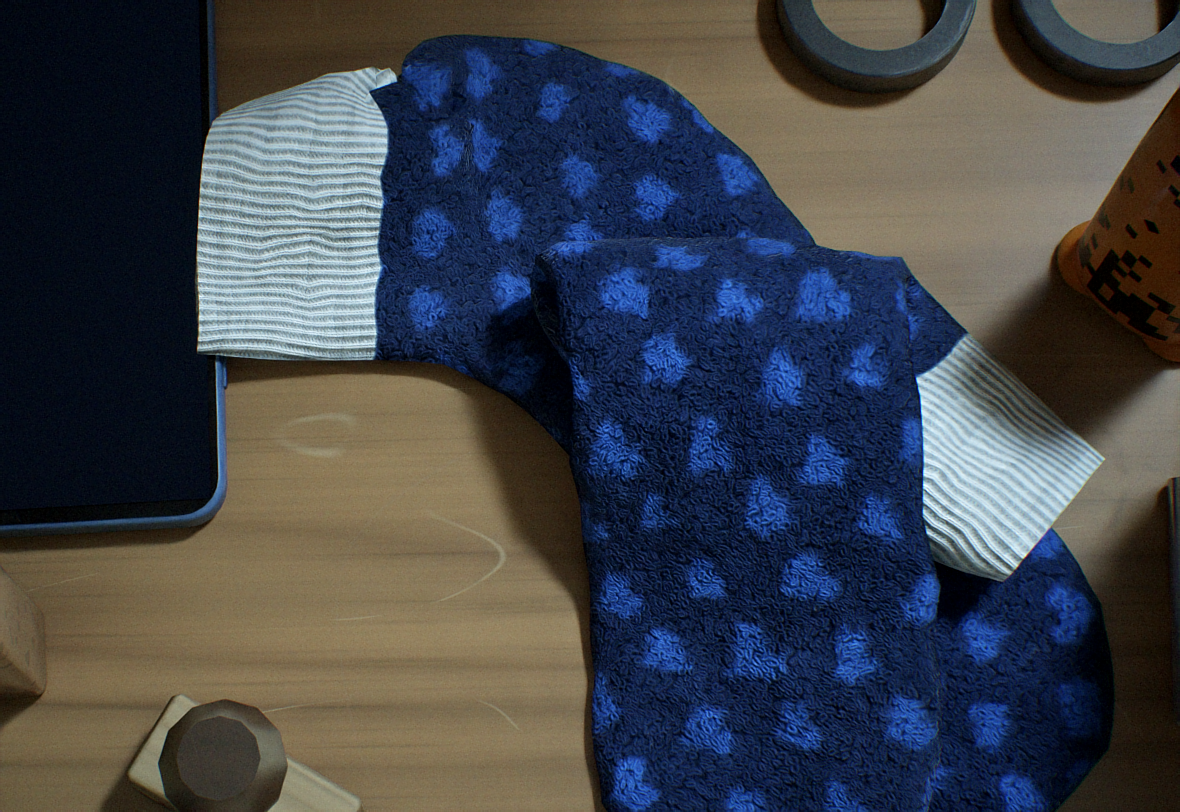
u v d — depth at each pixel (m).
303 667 0.593
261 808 0.526
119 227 0.615
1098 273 0.593
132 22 0.631
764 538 0.572
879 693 0.567
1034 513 0.568
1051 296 0.614
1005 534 0.566
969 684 0.579
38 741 0.589
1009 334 0.612
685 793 0.573
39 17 0.632
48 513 0.594
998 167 0.624
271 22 0.641
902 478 0.564
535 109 0.621
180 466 0.596
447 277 0.609
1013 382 0.591
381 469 0.606
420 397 0.611
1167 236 0.551
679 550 0.580
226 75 0.637
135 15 0.632
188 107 0.624
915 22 0.636
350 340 0.607
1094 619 0.584
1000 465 0.574
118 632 0.596
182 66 0.627
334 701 0.590
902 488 0.564
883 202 0.622
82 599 0.599
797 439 0.567
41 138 0.622
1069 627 0.582
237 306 0.602
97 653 0.595
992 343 0.611
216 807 0.522
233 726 0.524
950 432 0.577
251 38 0.639
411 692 0.590
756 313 0.571
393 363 0.614
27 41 0.630
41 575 0.601
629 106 0.622
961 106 0.629
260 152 0.598
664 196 0.615
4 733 0.590
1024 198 0.622
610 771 0.577
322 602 0.597
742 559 0.575
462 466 0.606
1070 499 0.571
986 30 0.635
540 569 0.598
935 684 0.568
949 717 0.577
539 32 0.638
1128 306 0.592
